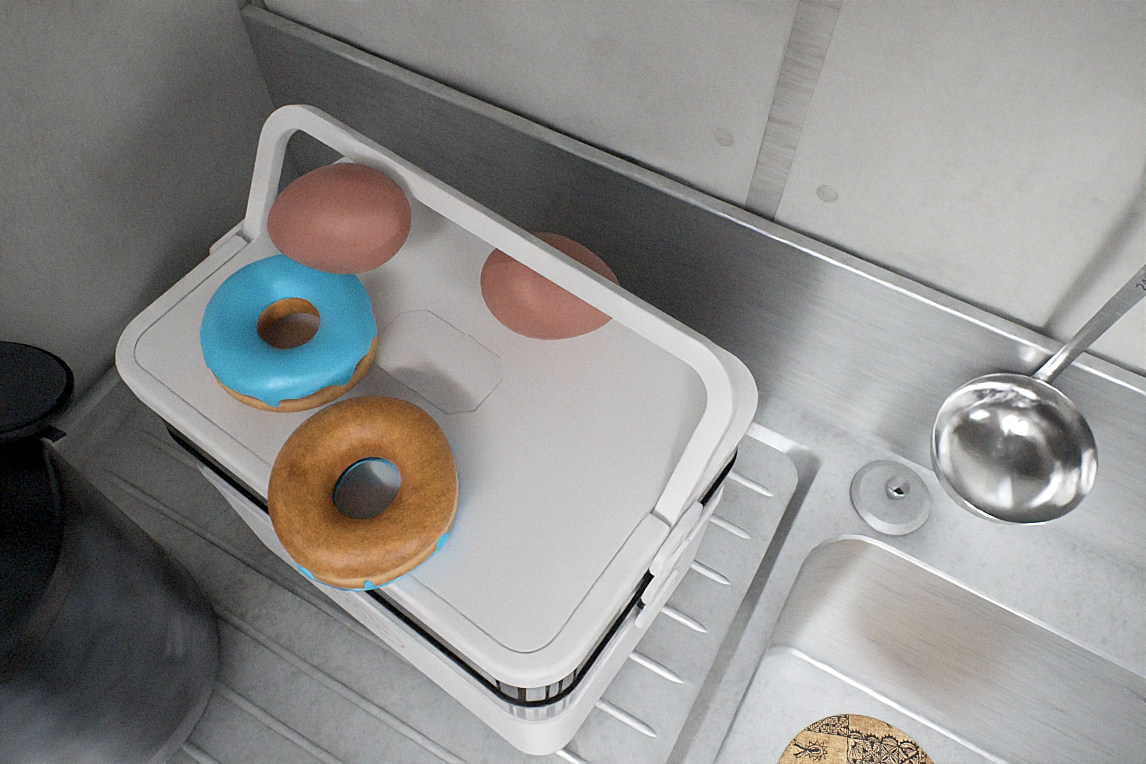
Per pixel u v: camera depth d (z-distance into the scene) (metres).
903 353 0.677
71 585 0.481
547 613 0.436
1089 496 0.696
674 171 0.697
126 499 0.764
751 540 0.751
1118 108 0.484
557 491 0.468
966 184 0.571
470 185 0.797
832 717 0.959
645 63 0.628
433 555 0.440
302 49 0.767
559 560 0.449
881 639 0.874
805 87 0.574
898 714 0.964
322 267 0.475
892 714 0.964
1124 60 0.464
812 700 0.971
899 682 0.928
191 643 0.640
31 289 0.729
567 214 0.757
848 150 0.597
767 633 0.705
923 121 0.551
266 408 0.476
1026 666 0.772
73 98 0.686
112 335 0.833
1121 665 0.698
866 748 0.944
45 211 0.708
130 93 0.731
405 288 0.533
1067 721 0.809
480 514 0.461
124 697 0.562
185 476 0.775
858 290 0.649
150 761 0.635
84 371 0.821
